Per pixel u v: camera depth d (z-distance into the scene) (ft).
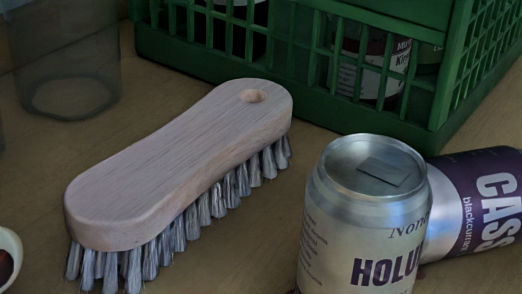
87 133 1.931
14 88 2.095
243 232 1.647
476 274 1.575
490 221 1.495
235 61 2.059
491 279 1.565
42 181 1.759
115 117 2.000
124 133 1.940
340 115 1.941
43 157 1.837
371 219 1.182
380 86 1.833
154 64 2.249
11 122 1.955
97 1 2.349
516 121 2.086
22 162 1.816
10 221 1.638
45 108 2.019
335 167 1.244
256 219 1.685
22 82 2.124
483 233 1.501
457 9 1.624
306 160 1.882
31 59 2.212
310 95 1.966
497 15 1.926
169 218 1.474
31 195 1.715
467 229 1.482
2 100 2.041
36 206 1.684
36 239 1.595
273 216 1.697
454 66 1.725
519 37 2.272
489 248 1.558
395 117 1.857
